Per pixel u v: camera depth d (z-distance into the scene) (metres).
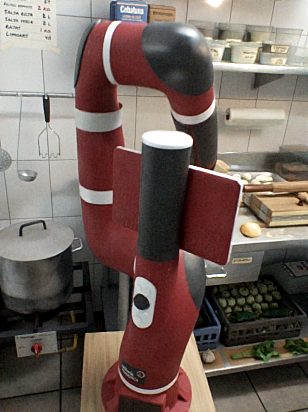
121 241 0.749
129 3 1.251
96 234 0.775
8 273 1.341
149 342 0.692
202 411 0.795
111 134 0.691
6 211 1.703
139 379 0.722
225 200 0.570
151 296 0.655
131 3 1.252
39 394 1.605
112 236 0.762
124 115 1.637
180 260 0.705
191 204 0.607
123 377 0.752
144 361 0.706
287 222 1.323
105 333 0.979
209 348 1.621
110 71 0.608
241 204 1.475
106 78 0.625
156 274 0.638
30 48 1.430
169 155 0.543
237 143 1.836
